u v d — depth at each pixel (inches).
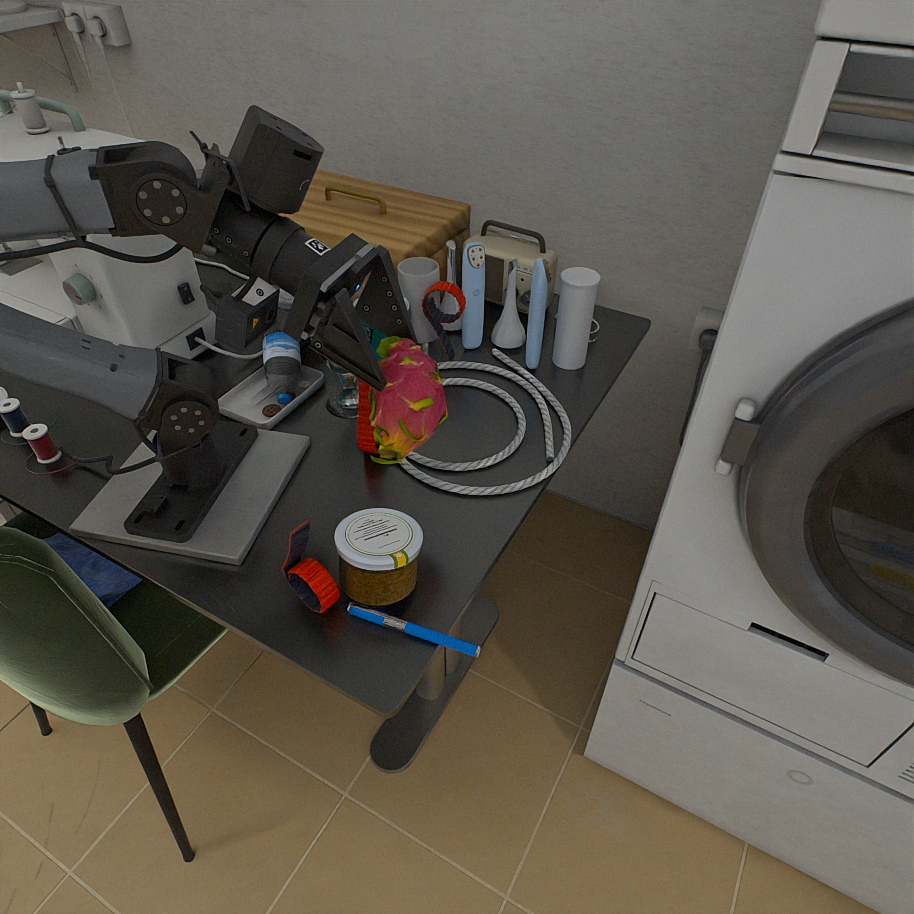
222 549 27.13
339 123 55.16
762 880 43.68
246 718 51.59
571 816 46.49
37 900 42.64
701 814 45.46
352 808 46.80
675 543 31.02
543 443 32.82
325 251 23.21
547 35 43.20
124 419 34.02
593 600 59.80
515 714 51.93
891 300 20.23
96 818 46.25
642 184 45.95
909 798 34.21
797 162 19.05
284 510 29.44
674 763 43.13
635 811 46.76
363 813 46.57
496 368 36.88
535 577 61.64
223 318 24.83
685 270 48.14
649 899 42.86
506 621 58.14
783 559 26.32
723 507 28.31
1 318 22.56
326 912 42.24
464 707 52.32
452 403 35.13
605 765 48.10
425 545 28.01
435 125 50.98
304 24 51.29
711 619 32.97
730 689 35.59
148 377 24.96
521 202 51.32
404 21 47.29
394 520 25.62
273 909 42.35
